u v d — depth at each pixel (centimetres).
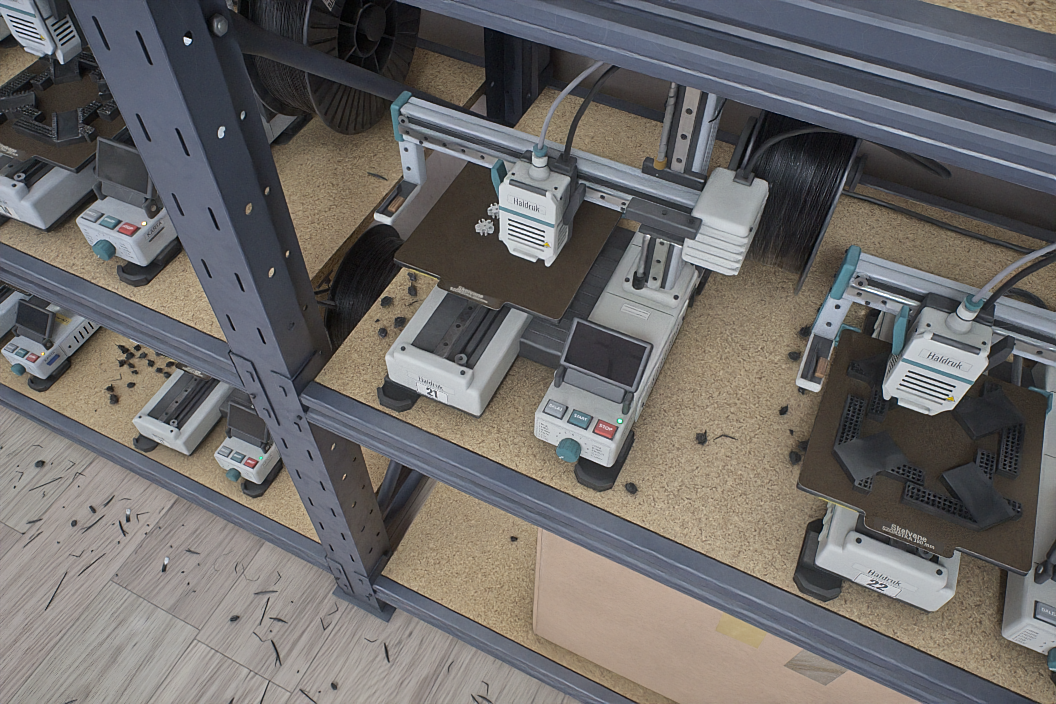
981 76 30.7
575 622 109.5
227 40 57.4
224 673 129.5
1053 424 75.9
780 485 77.8
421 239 83.8
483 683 129.2
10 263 93.0
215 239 67.0
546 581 102.8
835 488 67.6
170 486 138.0
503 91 120.3
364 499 112.3
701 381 84.9
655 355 80.0
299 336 79.5
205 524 144.5
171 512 145.8
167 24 51.3
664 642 100.8
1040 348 63.4
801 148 73.9
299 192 100.8
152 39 51.5
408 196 82.6
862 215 99.9
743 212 67.1
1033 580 66.9
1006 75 30.2
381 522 121.8
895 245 97.0
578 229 85.0
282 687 128.4
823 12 31.5
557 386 77.1
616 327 81.9
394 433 80.4
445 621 122.0
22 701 126.6
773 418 82.3
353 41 95.3
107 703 126.6
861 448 69.0
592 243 83.9
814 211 75.2
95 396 144.8
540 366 85.7
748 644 89.8
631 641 105.6
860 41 31.7
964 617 70.5
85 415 142.5
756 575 72.5
